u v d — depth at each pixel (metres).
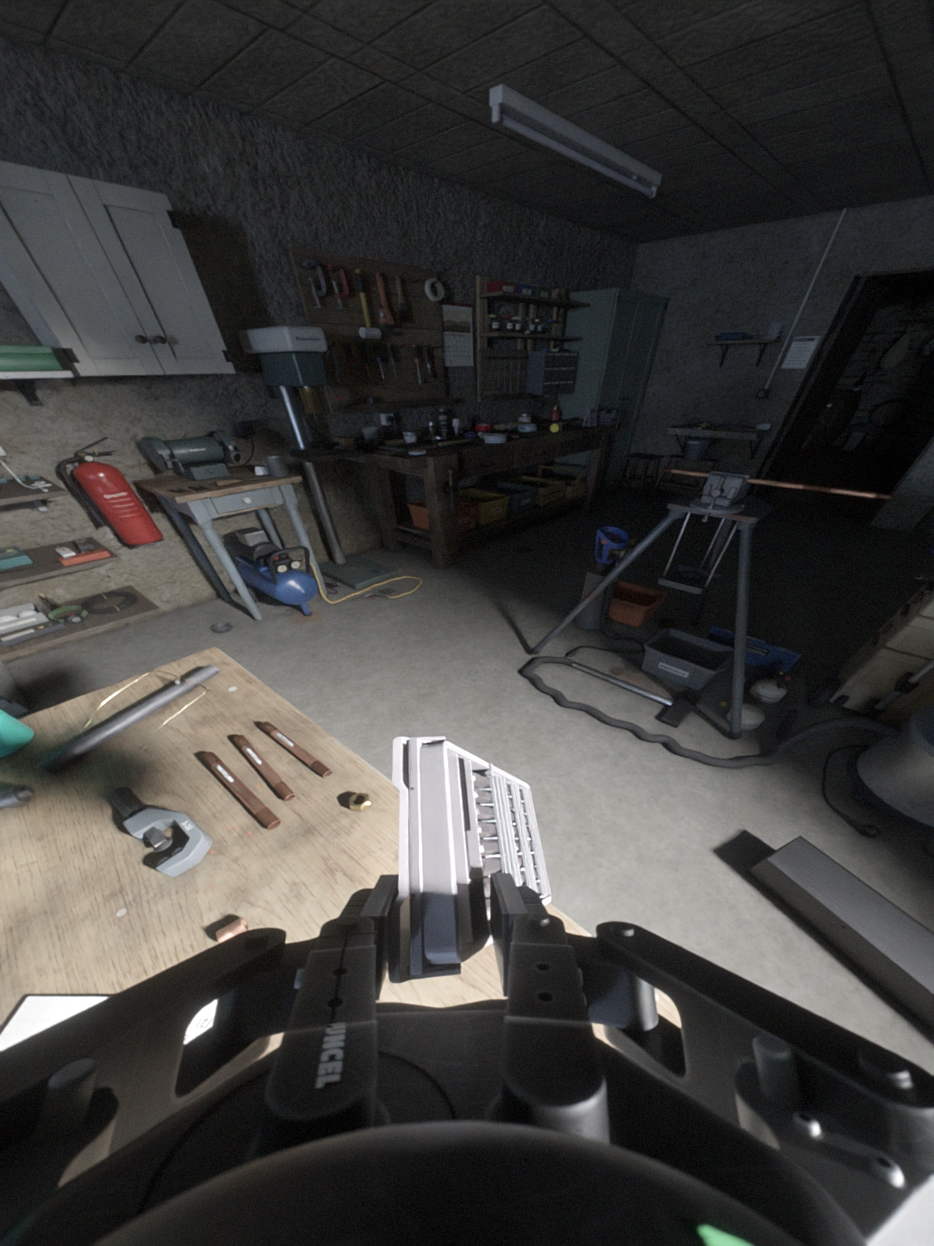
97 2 1.080
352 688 1.766
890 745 1.204
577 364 3.345
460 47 1.247
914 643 1.327
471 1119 0.051
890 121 1.658
